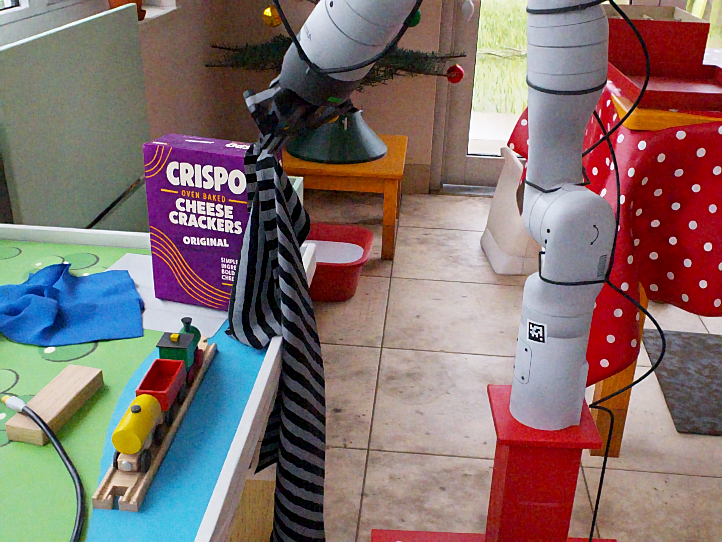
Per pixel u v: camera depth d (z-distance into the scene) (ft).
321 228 8.717
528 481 3.862
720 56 6.798
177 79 8.669
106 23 6.226
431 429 6.192
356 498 5.455
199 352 3.095
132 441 2.484
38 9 6.327
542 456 3.804
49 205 5.395
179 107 8.804
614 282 4.971
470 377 6.885
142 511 2.435
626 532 5.250
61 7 6.731
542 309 3.550
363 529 5.190
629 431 6.260
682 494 5.609
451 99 10.910
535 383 3.689
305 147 8.929
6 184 5.243
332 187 8.791
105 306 3.546
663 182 4.990
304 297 3.323
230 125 10.954
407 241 9.555
